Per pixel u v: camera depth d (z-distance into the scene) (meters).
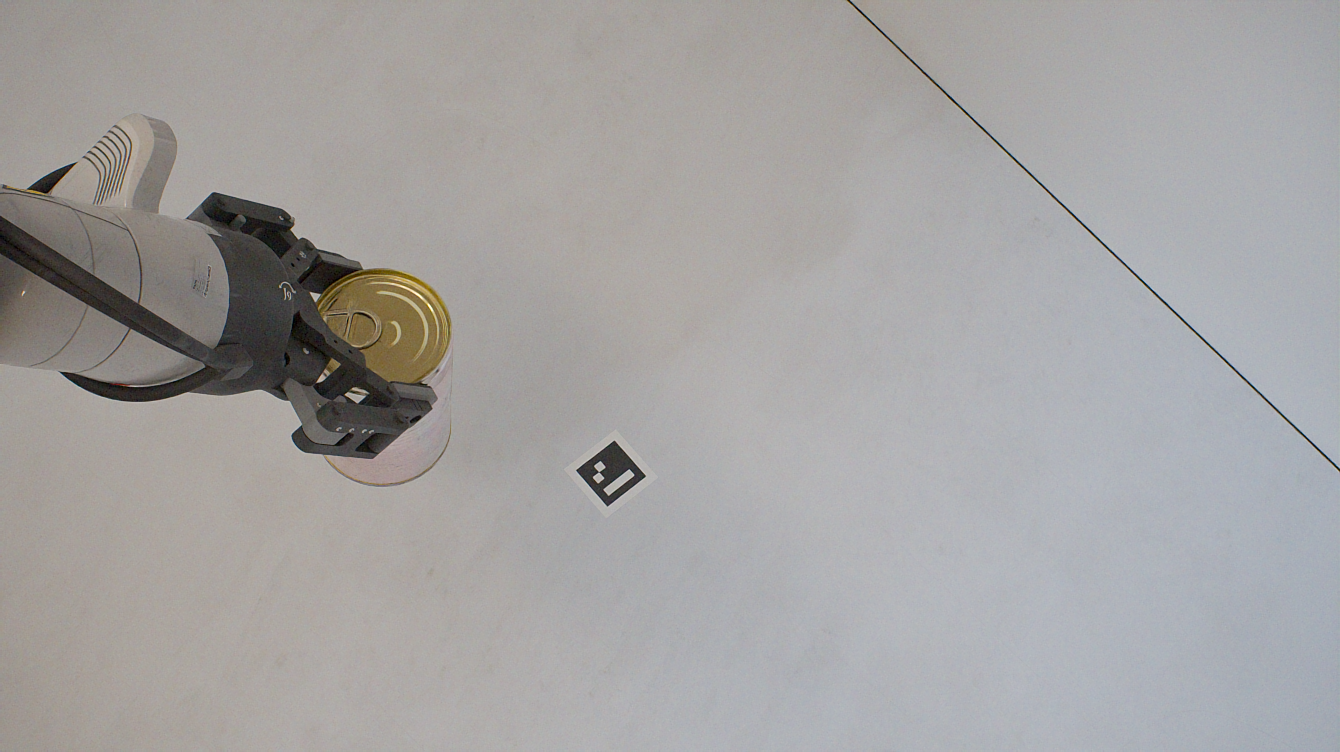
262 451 1.192
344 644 1.142
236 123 1.288
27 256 0.663
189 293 0.756
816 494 1.183
